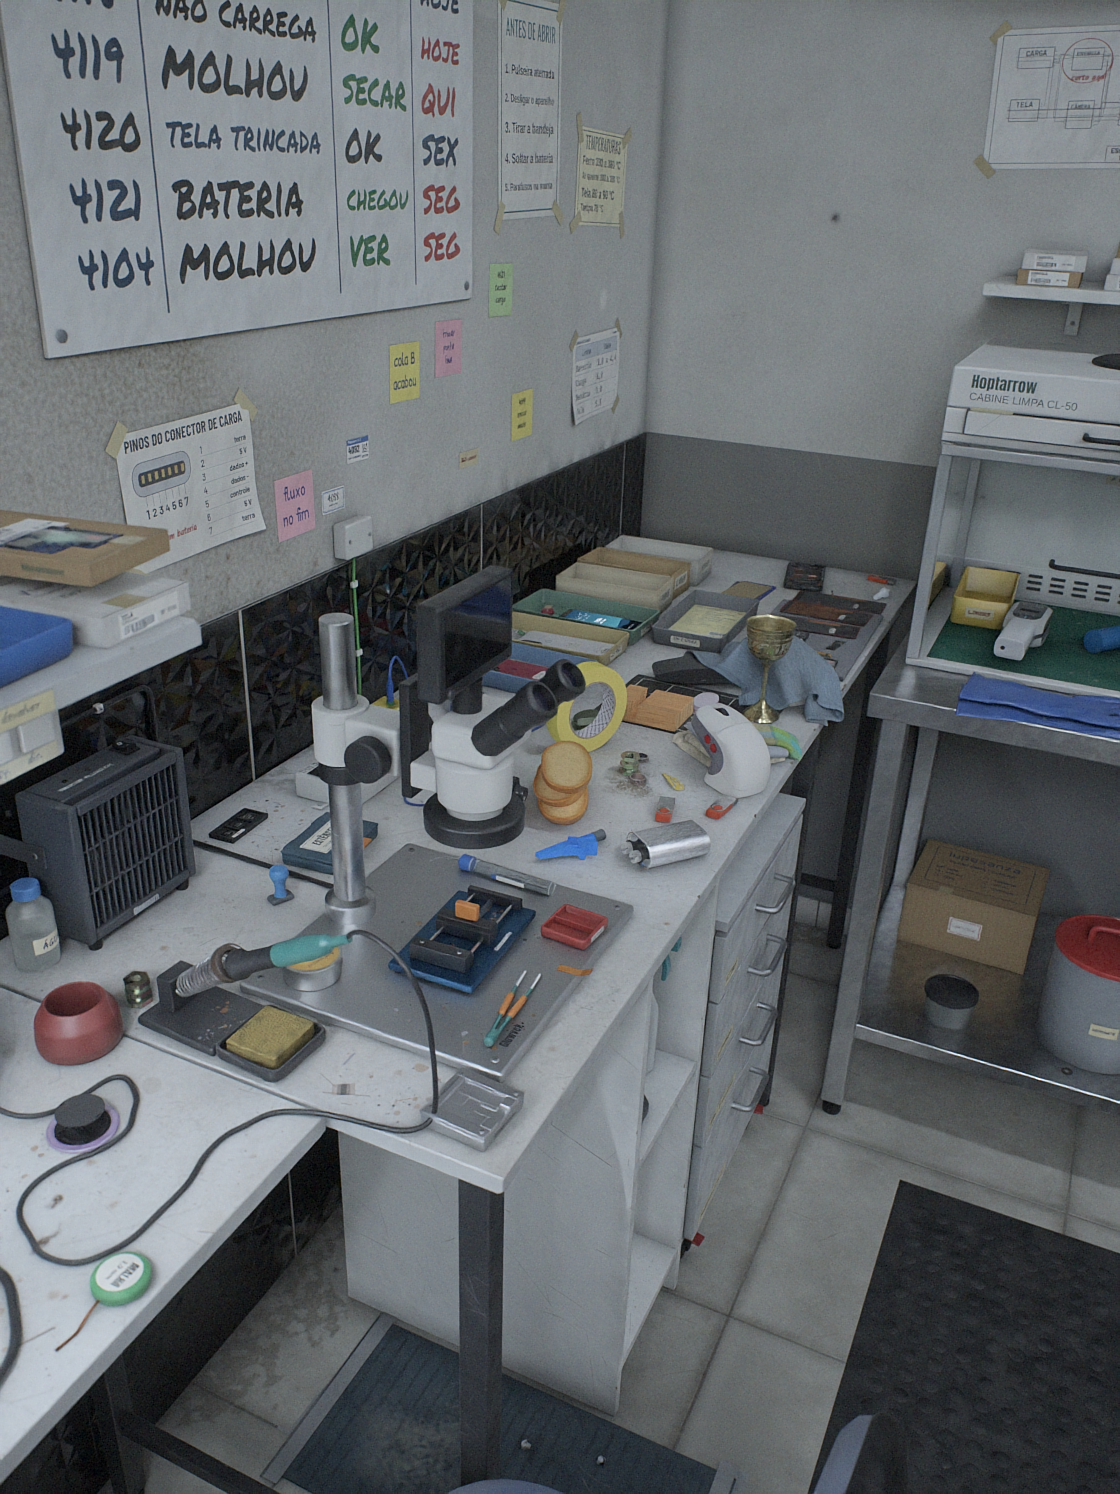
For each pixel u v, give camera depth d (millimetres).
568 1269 1583
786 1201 2024
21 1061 1032
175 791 1243
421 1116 975
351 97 1414
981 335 2170
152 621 822
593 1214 1523
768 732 1636
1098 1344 1782
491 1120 965
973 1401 1692
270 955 995
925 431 2274
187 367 1273
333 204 1426
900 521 2357
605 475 2358
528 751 1622
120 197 1136
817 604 2223
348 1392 1676
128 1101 993
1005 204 2076
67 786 1146
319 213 1406
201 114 1206
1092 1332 1802
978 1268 1903
